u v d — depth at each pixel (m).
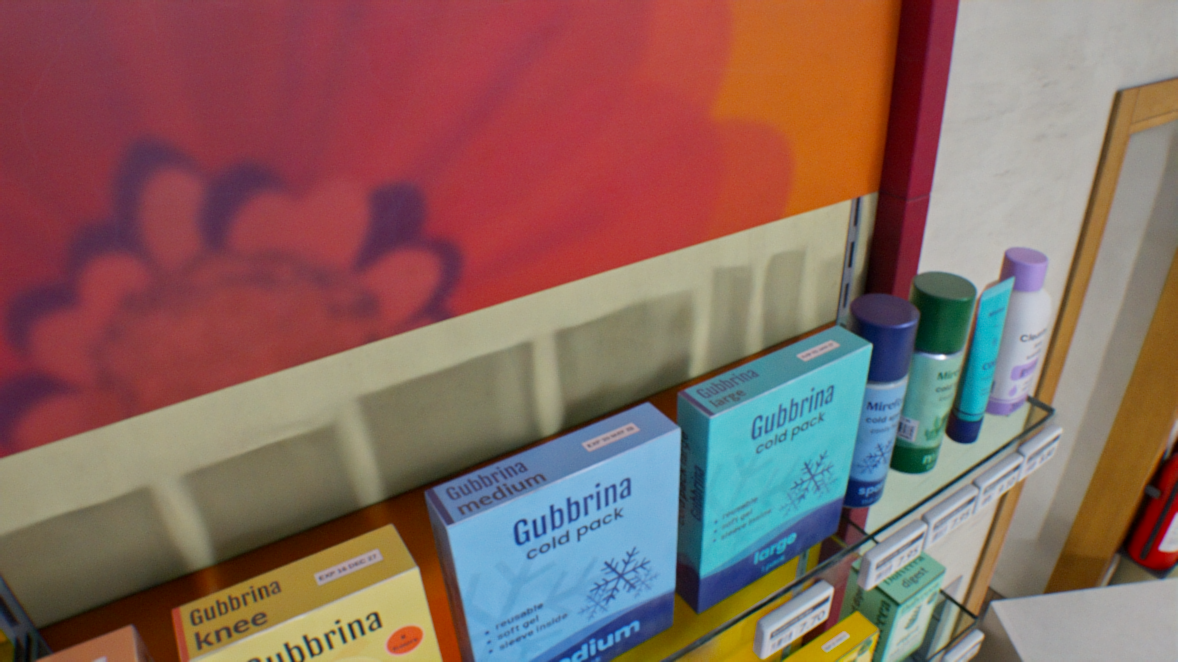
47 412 0.435
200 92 0.415
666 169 0.624
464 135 0.517
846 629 0.701
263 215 0.464
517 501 0.362
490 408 0.627
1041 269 0.606
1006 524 1.440
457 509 0.355
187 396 0.483
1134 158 1.927
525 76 0.523
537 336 0.623
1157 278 1.962
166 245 0.438
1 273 0.392
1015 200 0.953
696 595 0.487
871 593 0.727
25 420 0.430
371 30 0.454
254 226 0.464
